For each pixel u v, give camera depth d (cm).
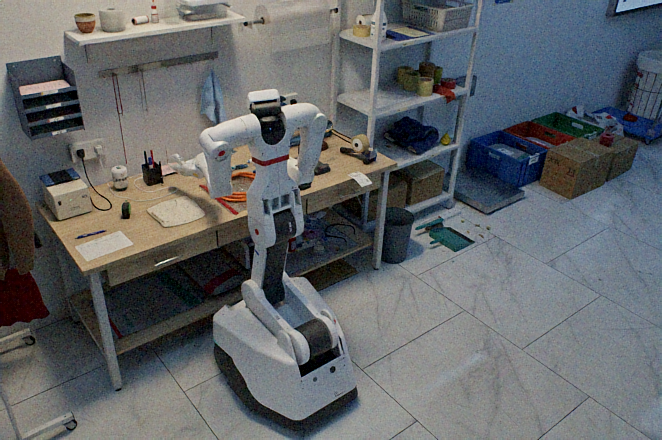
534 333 330.1
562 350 319.2
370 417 277.5
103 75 284.3
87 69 279.0
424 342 321.5
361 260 385.2
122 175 295.6
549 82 534.2
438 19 358.4
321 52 360.1
